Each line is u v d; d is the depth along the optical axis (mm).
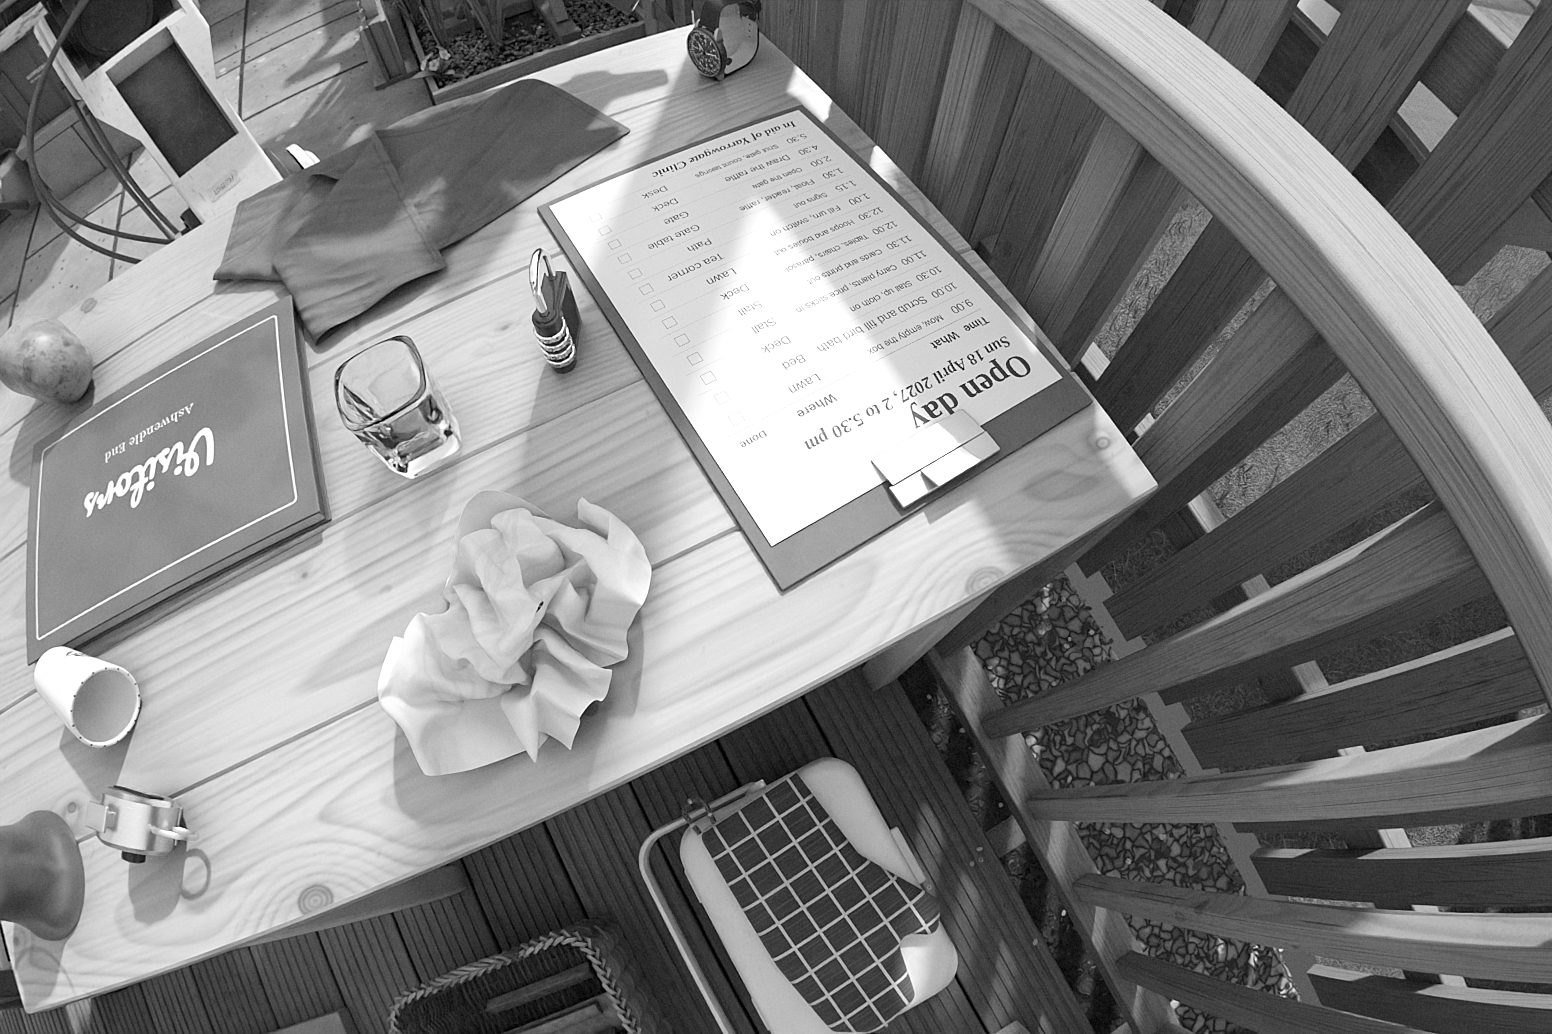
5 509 372
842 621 348
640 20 1671
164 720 321
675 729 328
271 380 391
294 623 345
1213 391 337
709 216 449
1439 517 230
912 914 635
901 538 365
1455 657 473
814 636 345
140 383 394
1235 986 552
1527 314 319
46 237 1526
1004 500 374
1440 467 206
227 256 454
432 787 314
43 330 358
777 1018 616
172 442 375
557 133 492
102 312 442
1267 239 243
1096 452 386
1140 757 992
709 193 458
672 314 416
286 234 458
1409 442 216
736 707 332
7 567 354
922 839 958
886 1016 597
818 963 619
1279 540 655
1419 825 551
